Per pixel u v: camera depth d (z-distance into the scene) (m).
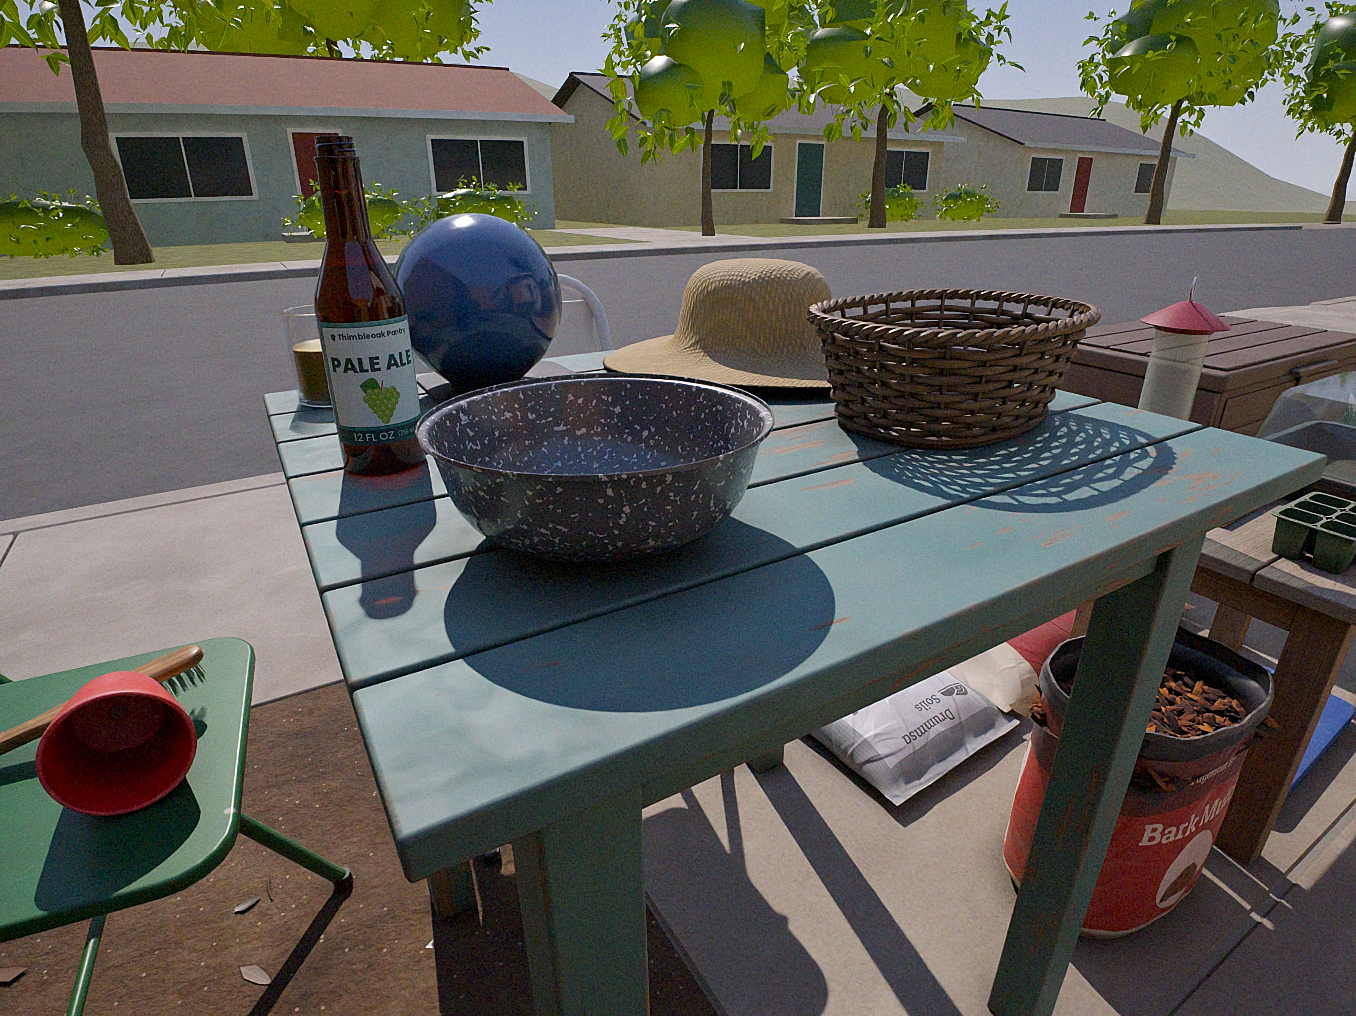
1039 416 0.639
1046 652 1.437
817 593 0.382
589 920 0.370
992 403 0.573
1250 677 0.959
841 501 0.494
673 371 0.775
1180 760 0.825
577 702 0.302
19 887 0.526
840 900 1.033
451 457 0.436
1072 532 0.448
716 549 0.430
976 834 1.137
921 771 1.228
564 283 1.298
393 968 0.941
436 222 0.697
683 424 0.502
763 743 0.410
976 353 0.538
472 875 1.009
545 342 0.736
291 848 0.991
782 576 0.399
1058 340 0.581
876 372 0.571
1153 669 0.653
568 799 0.269
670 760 0.290
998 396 0.570
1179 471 0.545
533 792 0.259
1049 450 0.589
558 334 1.326
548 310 0.718
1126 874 0.901
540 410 0.501
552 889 0.348
